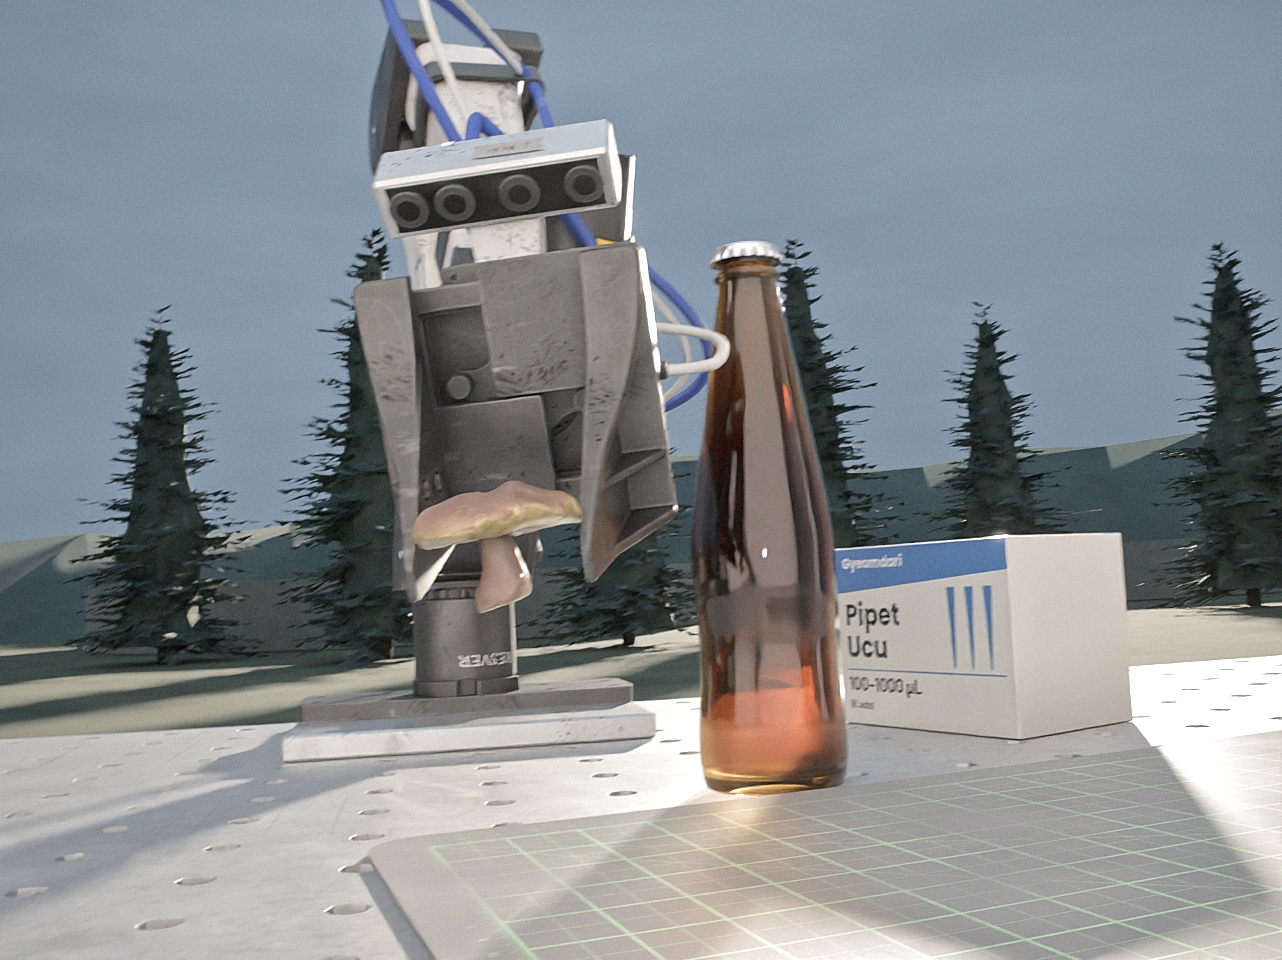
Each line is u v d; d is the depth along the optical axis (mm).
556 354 446
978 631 610
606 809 464
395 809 484
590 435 403
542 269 439
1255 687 758
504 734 655
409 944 295
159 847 425
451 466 458
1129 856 336
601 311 424
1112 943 260
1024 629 596
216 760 657
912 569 651
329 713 703
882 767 530
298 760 636
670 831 406
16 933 316
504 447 455
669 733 689
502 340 446
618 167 470
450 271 455
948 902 301
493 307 444
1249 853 330
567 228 509
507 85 706
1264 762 473
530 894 330
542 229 468
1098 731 604
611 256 424
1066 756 539
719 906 309
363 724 678
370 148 805
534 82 706
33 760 686
